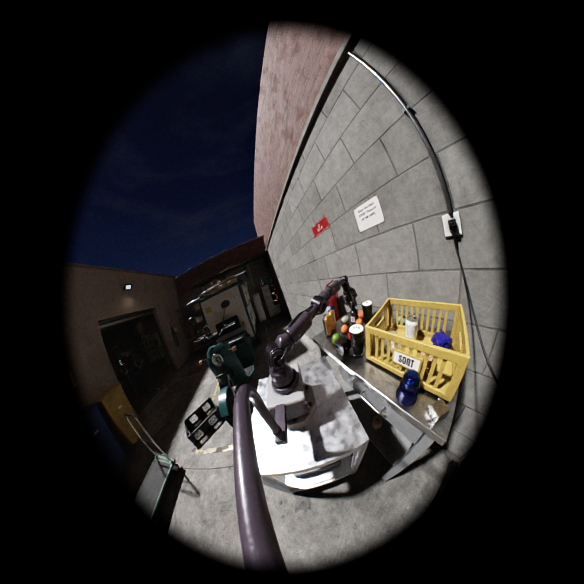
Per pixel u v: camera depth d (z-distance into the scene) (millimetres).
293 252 1906
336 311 1074
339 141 427
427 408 103
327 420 351
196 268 4349
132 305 1485
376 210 462
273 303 4840
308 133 581
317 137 542
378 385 290
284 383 394
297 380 424
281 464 239
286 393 387
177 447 576
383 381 289
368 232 579
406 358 223
